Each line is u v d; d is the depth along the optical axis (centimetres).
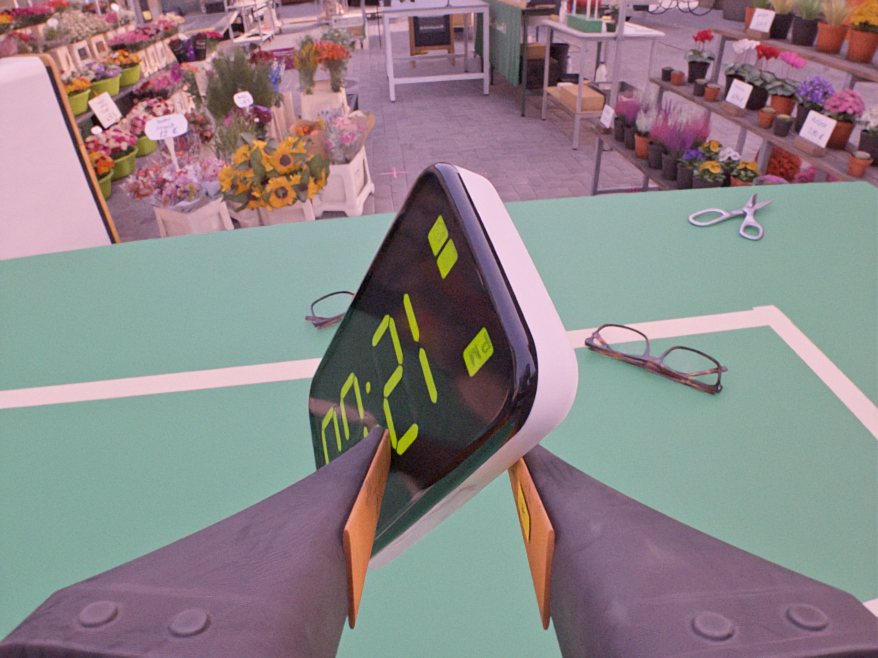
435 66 673.6
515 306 10.8
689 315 60.2
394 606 35.2
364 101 532.2
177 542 7.9
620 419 48.0
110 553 38.8
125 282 73.0
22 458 46.8
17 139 183.4
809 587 6.2
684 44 790.8
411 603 35.3
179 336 61.7
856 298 61.4
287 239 80.7
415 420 14.1
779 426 45.9
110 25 547.0
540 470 11.2
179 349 59.7
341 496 9.9
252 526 8.4
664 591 6.4
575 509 9.1
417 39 655.3
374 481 11.6
